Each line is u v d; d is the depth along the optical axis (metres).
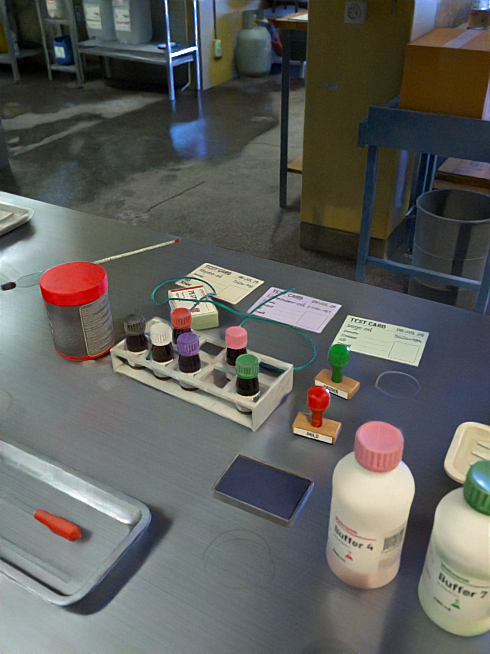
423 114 1.716
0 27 5.593
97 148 4.079
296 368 0.728
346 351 0.663
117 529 0.543
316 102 2.467
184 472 0.601
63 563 0.516
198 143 4.132
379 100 2.339
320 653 0.454
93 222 1.081
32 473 0.598
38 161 3.888
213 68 5.362
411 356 0.747
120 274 0.926
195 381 0.661
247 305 0.849
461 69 1.631
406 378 0.714
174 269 0.936
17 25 6.003
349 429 0.646
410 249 2.775
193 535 0.541
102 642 0.463
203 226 3.064
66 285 0.709
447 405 0.675
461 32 1.802
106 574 0.492
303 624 0.472
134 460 0.615
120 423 0.659
